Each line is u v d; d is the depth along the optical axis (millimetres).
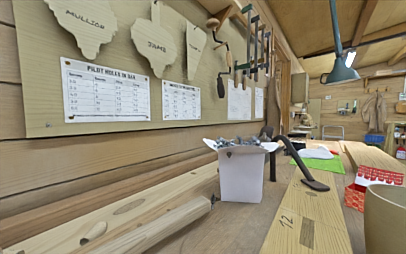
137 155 490
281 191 366
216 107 796
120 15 423
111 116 410
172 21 559
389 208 154
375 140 3598
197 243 218
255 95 1219
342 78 816
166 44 502
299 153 695
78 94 356
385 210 157
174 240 224
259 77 1277
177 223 214
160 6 519
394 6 1692
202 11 687
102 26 362
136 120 463
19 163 309
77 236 283
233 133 992
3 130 293
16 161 306
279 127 1430
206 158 680
